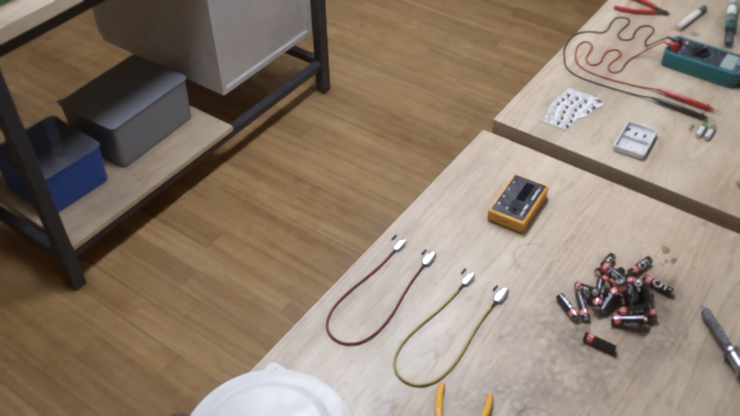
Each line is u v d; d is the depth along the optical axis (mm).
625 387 1128
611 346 1163
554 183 1438
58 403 2034
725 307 1230
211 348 2154
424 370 1152
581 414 1098
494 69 3095
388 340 1190
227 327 2205
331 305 1239
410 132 2818
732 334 1193
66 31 3319
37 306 2263
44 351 2151
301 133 2819
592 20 1839
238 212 2533
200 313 2241
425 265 1295
